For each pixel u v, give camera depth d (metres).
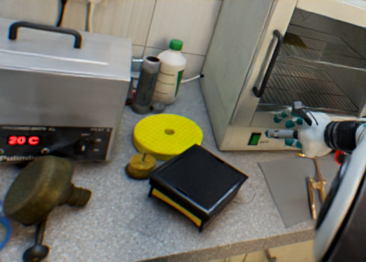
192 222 0.624
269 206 0.734
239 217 0.676
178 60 0.872
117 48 0.675
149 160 0.683
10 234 0.485
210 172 0.681
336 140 0.644
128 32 0.931
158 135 0.760
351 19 0.803
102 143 0.632
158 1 0.930
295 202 0.775
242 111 0.778
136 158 0.674
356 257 0.188
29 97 0.538
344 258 0.190
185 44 1.025
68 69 0.554
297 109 0.655
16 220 0.483
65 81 0.552
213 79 0.959
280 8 0.698
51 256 0.485
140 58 0.980
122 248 0.533
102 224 0.555
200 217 0.596
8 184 0.552
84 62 0.589
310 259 0.865
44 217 0.487
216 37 1.001
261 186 0.778
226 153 0.832
